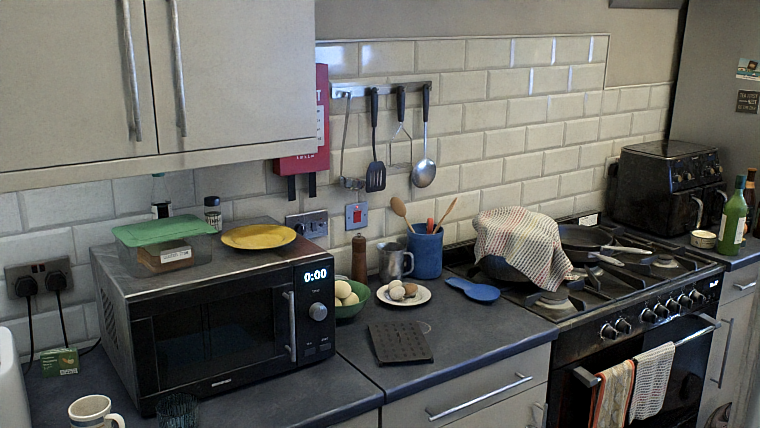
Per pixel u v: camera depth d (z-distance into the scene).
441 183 2.294
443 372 1.643
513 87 2.367
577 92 2.573
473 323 1.885
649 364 2.093
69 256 1.657
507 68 2.332
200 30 1.383
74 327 1.710
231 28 1.419
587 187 2.757
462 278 2.223
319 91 1.875
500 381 1.813
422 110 2.164
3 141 1.232
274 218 1.958
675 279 2.233
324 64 1.862
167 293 1.380
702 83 2.765
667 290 2.174
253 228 1.729
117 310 1.447
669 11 2.771
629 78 2.737
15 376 1.288
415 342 1.739
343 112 1.999
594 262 2.329
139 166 1.385
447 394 1.703
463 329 1.850
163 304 1.380
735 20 2.611
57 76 1.255
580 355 1.990
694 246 2.509
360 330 1.840
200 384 1.479
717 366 2.551
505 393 1.839
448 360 1.687
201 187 1.805
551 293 2.071
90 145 1.320
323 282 1.597
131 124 1.354
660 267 2.357
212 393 1.503
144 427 1.410
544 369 1.914
